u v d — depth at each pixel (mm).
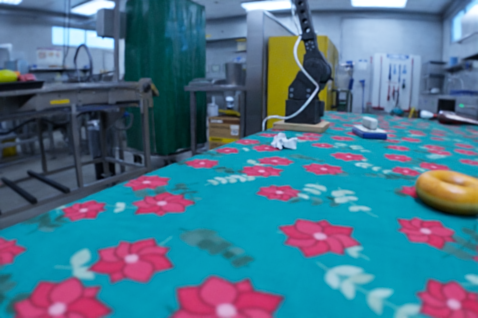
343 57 6722
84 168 2912
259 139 628
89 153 3574
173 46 2528
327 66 740
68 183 2415
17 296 128
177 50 2605
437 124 1127
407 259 174
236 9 6921
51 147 3266
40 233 201
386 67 6307
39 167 2918
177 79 2674
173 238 209
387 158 466
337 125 914
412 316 122
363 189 315
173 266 174
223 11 7119
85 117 3258
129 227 223
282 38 2005
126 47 2632
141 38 2536
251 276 166
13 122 5451
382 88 6472
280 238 211
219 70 8231
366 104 6662
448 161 449
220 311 136
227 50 7976
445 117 1113
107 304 135
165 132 2627
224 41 7949
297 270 171
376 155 488
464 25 2494
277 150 518
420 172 381
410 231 212
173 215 249
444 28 5335
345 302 139
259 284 158
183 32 2638
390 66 6231
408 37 5898
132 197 287
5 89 866
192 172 379
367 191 308
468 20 2352
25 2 4734
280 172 382
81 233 208
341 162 437
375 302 137
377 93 6555
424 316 120
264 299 145
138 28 2525
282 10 6889
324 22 6699
